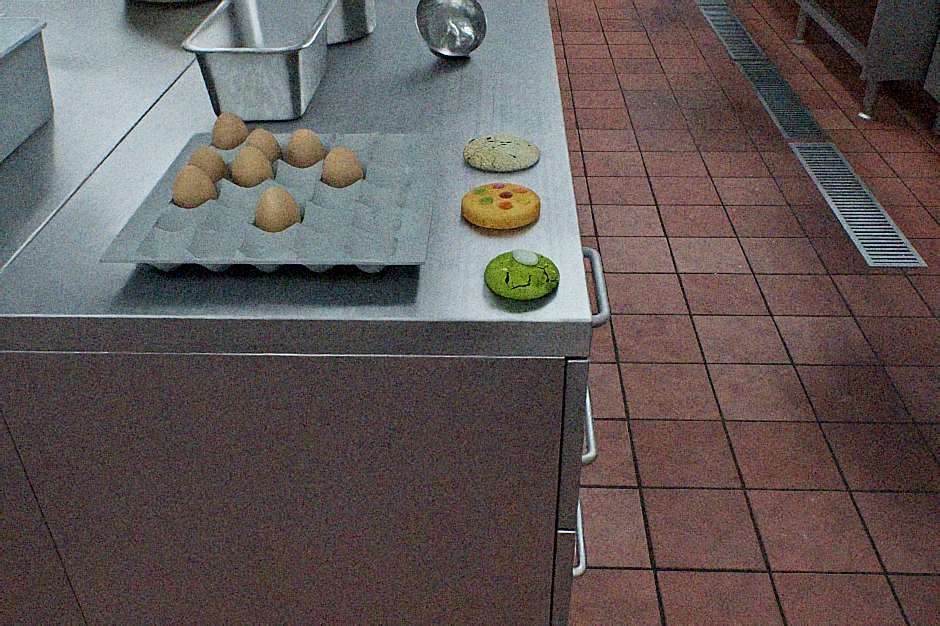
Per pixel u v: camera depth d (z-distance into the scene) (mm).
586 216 2723
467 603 968
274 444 846
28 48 1077
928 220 2675
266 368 795
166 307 778
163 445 852
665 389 2021
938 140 3170
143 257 802
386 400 811
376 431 833
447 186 972
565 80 3745
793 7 4630
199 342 781
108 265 840
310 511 896
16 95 1058
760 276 2421
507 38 1417
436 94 1210
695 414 1947
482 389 800
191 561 946
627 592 1555
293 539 921
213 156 918
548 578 941
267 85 1098
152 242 834
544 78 1258
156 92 1231
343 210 871
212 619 1000
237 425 835
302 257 822
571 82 3722
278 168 945
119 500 897
